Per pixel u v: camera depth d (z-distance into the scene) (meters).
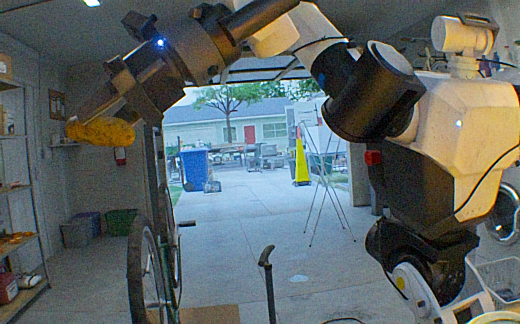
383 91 0.549
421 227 0.680
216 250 4.135
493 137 0.596
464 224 0.653
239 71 5.048
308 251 3.824
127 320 2.422
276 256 3.761
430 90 0.579
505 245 2.277
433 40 0.653
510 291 1.994
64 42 3.971
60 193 4.618
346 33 5.117
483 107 0.570
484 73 3.146
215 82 5.975
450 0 3.579
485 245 2.560
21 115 3.586
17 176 3.414
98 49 4.583
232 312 2.529
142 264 3.737
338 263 3.361
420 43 4.527
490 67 3.245
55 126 4.620
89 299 2.783
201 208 6.866
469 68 0.614
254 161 13.132
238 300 2.744
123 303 2.727
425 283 0.703
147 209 5.195
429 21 4.219
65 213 4.715
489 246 2.508
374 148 0.809
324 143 8.117
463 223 0.651
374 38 5.460
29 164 2.896
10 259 3.005
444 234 0.671
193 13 0.420
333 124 0.612
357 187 5.814
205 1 3.452
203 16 0.431
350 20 4.461
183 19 0.437
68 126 0.432
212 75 0.464
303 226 4.908
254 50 0.495
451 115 0.565
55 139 4.352
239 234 4.780
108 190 5.313
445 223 0.641
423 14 4.167
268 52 0.483
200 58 0.434
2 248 2.385
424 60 4.501
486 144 0.593
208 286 3.068
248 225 5.243
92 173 5.269
